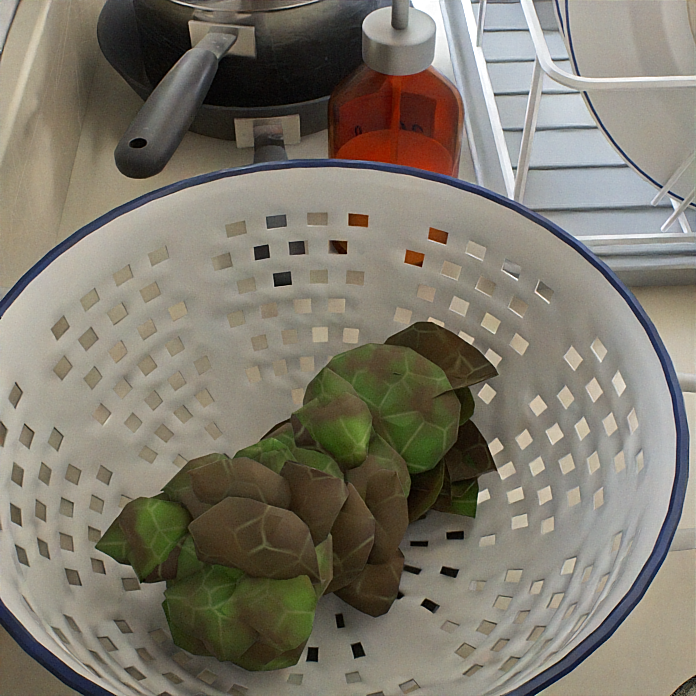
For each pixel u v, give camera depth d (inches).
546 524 17.84
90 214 23.42
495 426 17.04
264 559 13.20
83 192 23.95
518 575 17.17
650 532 12.36
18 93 20.31
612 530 13.96
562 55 27.38
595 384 20.00
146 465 16.73
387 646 15.10
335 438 15.16
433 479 15.96
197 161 24.74
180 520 14.02
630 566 12.23
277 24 22.93
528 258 16.17
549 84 26.63
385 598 15.01
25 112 20.57
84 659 12.61
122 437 16.59
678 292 21.72
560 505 15.48
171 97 19.73
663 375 13.82
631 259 22.13
